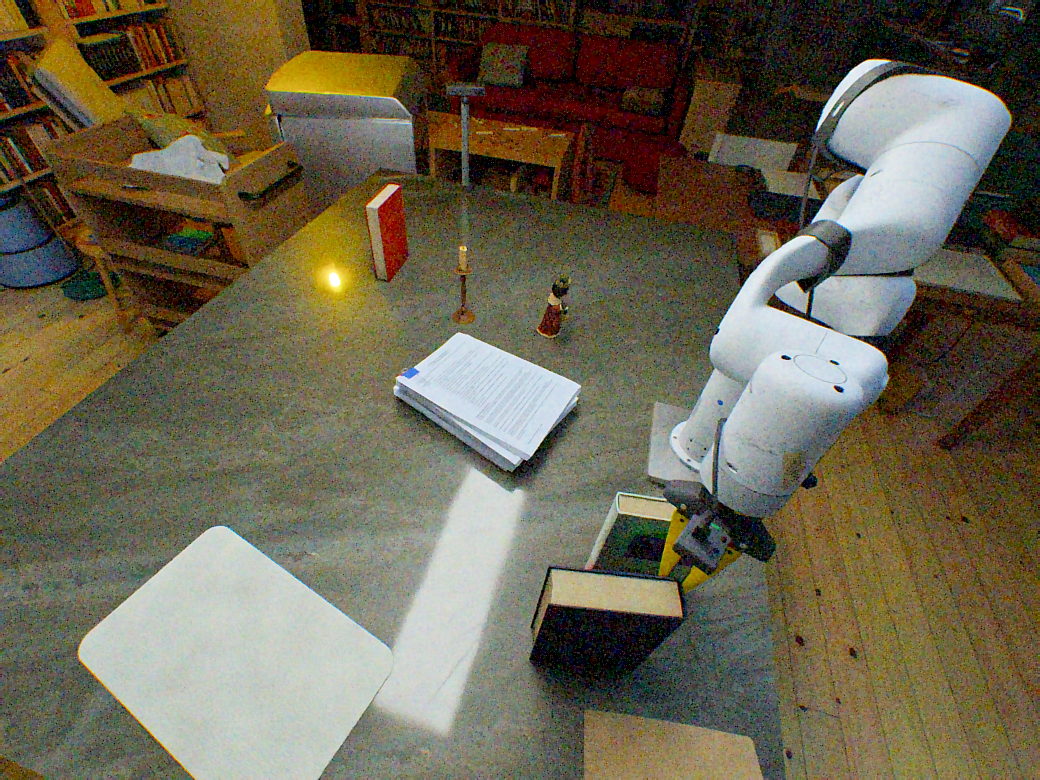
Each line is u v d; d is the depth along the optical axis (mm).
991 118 404
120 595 681
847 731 1335
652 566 659
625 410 987
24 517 753
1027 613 1598
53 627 648
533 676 639
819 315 639
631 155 3644
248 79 3436
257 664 629
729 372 443
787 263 431
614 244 1468
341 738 579
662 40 4938
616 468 883
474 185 1683
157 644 638
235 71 3415
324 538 757
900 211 400
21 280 2458
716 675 653
